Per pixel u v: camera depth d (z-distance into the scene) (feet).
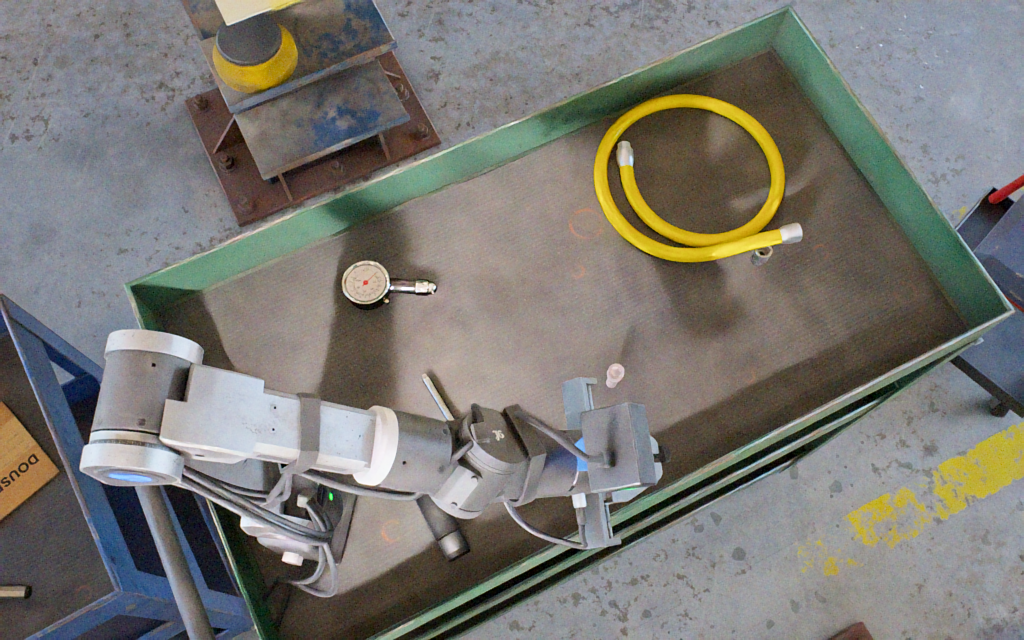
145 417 1.928
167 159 6.973
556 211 3.702
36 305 6.544
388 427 2.181
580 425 2.708
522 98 7.222
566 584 5.944
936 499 6.179
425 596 3.175
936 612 5.927
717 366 3.486
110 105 7.129
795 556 6.031
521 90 7.247
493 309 3.550
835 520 6.120
